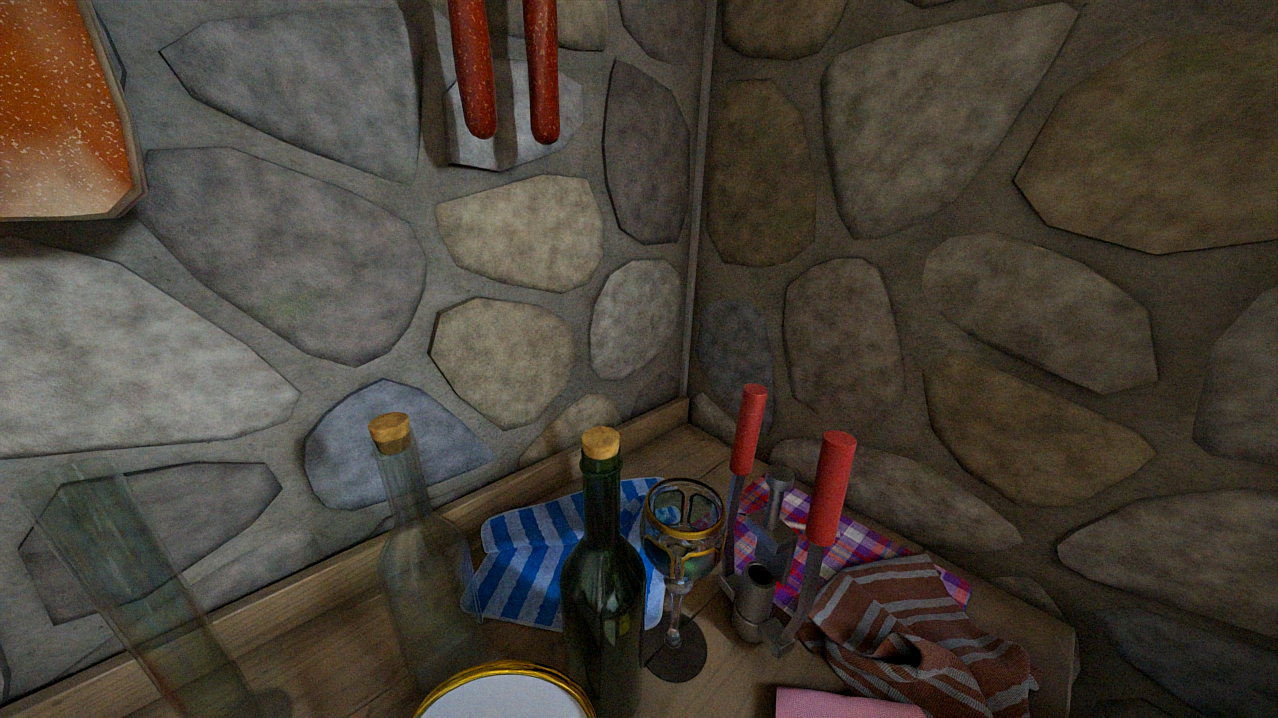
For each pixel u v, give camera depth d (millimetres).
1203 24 317
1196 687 404
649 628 452
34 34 206
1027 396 451
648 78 581
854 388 596
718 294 749
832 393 625
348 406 445
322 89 353
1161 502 395
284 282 377
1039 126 398
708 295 767
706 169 702
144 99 296
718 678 410
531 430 637
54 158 222
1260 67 301
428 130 423
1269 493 346
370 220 406
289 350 400
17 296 281
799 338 640
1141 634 427
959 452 514
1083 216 386
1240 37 306
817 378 636
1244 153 314
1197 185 334
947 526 546
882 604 478
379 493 496
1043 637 449
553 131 414
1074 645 476
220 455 388
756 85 596
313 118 356
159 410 346
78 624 356
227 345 364
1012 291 439
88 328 306
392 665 418
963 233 463
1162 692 429
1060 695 396
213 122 322
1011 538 498
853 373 591
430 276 468
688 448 783
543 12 375
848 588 482
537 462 654
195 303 346
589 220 582
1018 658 401
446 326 489
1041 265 416
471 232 478
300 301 389
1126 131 355
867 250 543
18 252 277
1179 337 365
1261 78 302
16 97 208
